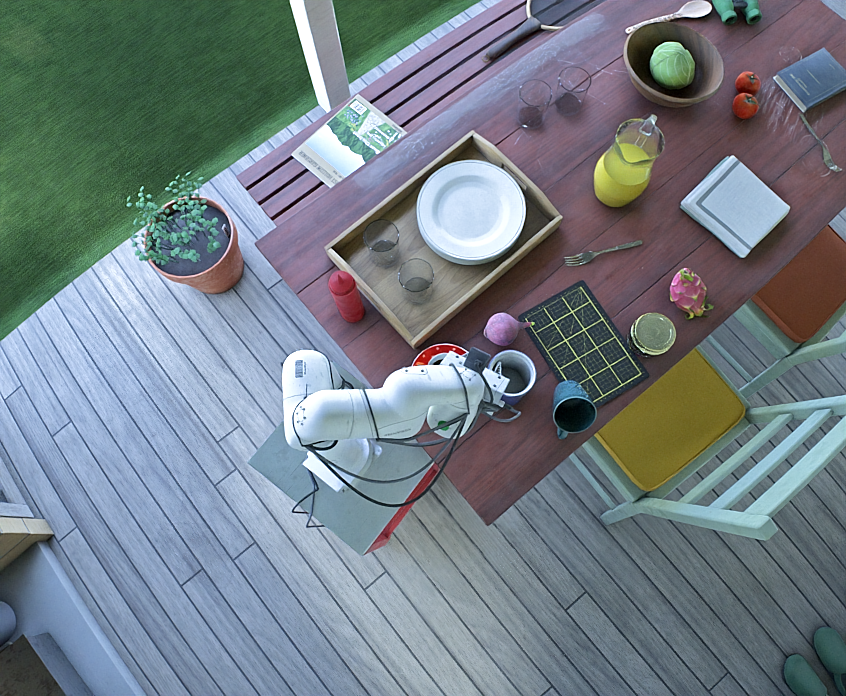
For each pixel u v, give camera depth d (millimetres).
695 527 1949
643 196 1412
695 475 1989
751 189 1392
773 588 1900
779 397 2052
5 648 1790
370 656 1855
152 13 2465
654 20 1524
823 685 1761
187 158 2277
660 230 1391
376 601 1894
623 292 1354
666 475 1503
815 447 1136
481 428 1280
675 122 1462
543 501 1968
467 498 1244
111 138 2305
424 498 1970
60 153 2293
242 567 1918
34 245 2195
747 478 1235
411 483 1395
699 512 1220
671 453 1512
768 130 1461
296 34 2419
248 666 1846
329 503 1384
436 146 1443
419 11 2446
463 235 1340
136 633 1866
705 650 1856
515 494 1246
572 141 1447
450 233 1340
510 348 1322
